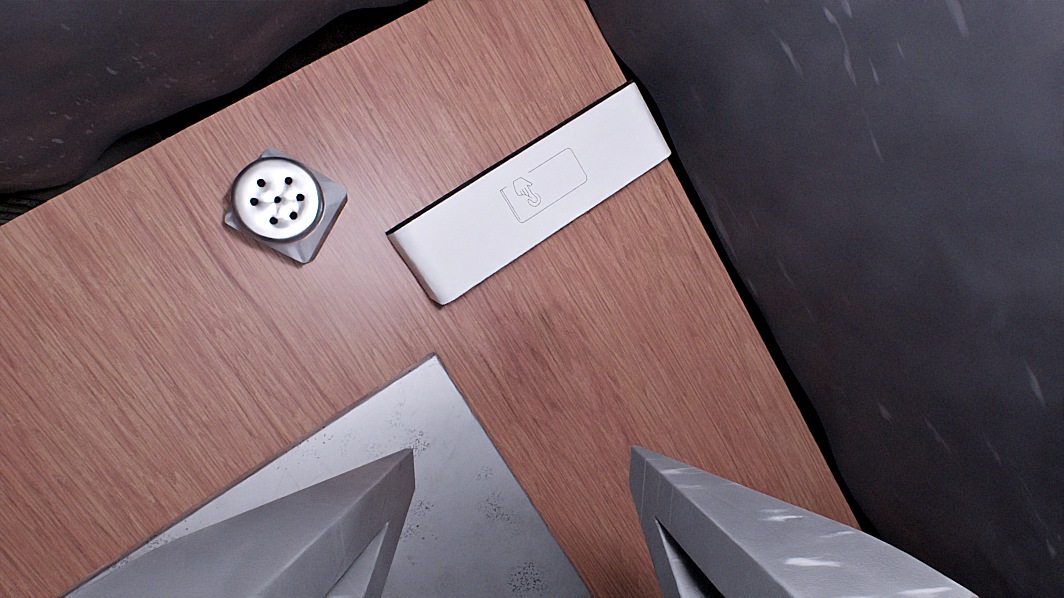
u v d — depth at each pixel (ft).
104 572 1.189
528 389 1.444
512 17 1.387
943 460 1.315
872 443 1.515
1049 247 0.830
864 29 0.904
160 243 1.221
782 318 1.530
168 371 1.238
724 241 1.544
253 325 1.276
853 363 1.379
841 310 1.303
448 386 1.351
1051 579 1.197
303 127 1.281
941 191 0.933
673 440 1.554
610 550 1.524
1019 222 0.850
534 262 1.432
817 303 1.362
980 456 1.204
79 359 1.194
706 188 1.486
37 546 1.191
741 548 0.280
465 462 1.371
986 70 0.781
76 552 1.210
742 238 1.466
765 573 0.258
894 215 1.035
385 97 1.322
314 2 1.140
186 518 1.223
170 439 1.245
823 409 1.628
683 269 1.536
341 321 1.323
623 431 1.516
